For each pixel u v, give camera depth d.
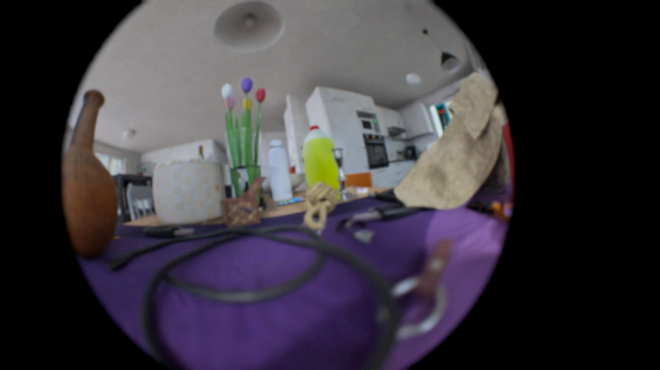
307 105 2.341
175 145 3.668
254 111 2.893
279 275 0.086
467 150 0.078
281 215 0.279
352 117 1.911
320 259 0.090
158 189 0.222
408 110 2.415
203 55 1.066
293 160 2.730
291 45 1.226
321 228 0.174
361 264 0.064
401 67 1.336
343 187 0.377
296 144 2.329
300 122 2.373
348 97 1.974
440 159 0.134
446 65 0.457
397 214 0.134
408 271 0.052
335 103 1.859
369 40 0.997
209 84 1.659
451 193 0.104
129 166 2.670
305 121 2.395
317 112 2.034
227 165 6.776
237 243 0.152
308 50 1.325
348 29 0.897
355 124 1.913
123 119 1.276
